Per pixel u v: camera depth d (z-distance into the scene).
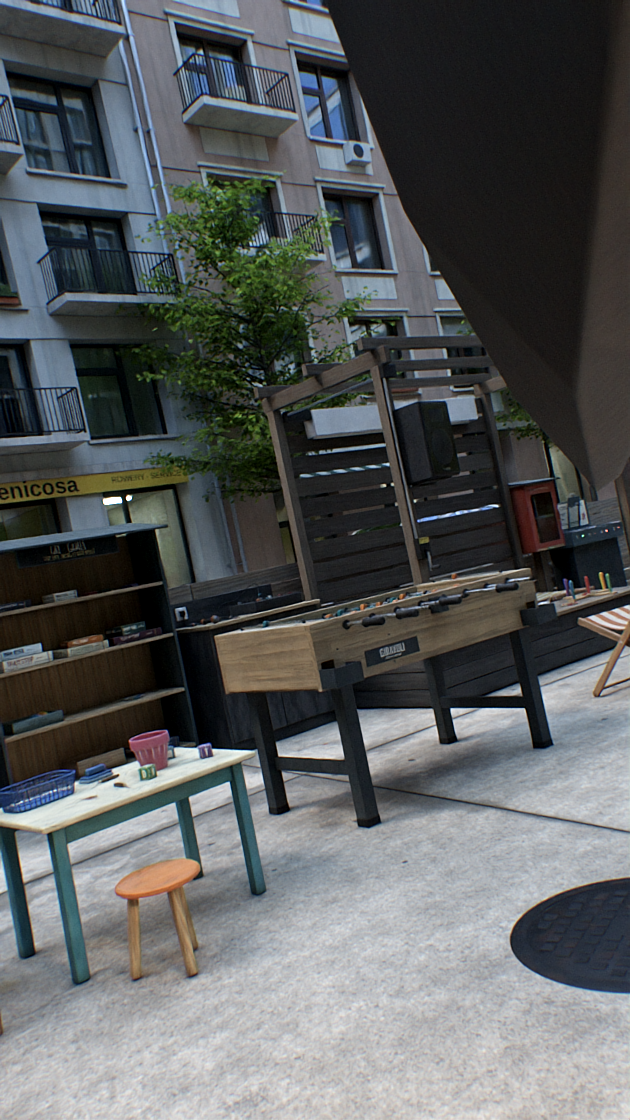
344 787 4.773
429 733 5.644
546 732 4.771
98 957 3.243
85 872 4.275
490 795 4.128
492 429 8.738
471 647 6.494
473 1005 2.399
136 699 6.060
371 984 2.615
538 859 3.275
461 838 3.642
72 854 4.632
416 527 6.313
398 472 6.285
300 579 7.550
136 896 2.889
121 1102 2.319
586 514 9.618
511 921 2.829
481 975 2.541
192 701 6.434
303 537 7.237
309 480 7.407
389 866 3.494
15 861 3.404
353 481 7.687
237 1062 2.371
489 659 6.588
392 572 7.826
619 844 3.276
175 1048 2.509
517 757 4.682
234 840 4.250
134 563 6.444
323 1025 2.454
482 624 4.575
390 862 3.534
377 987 2.591
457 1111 2.004
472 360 7.793
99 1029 2.717
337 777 5.014
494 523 9.053
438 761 4.914
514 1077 2.079
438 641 4.380
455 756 4.949
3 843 3.391
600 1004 2.297
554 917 2.791
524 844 3.445
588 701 5.673
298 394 6.965
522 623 4.746
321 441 7.531
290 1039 2.422
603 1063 2.070
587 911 2.791
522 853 3.360
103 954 3.259
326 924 3.083
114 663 6.293
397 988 2.563
